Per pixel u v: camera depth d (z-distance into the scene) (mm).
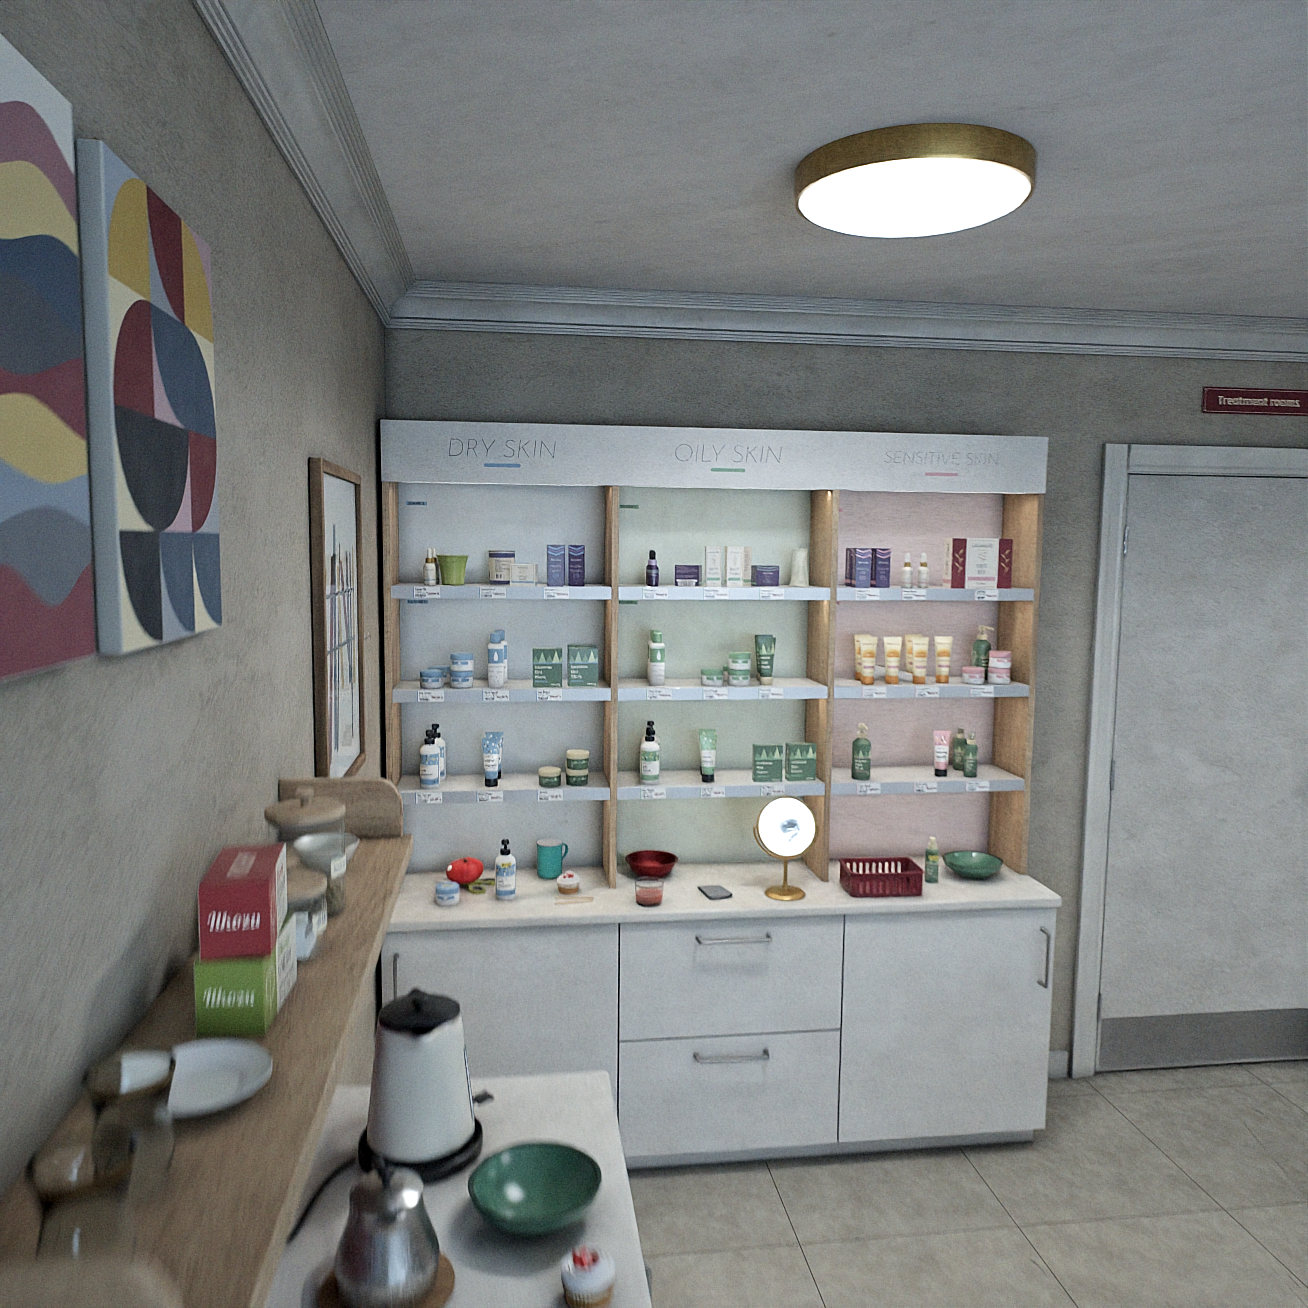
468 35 1510
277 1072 920
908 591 3032
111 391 896
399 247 2560
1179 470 3361
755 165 2013
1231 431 3385
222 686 1314
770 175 2067
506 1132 1583
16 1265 534
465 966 2783
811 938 2906
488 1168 1422
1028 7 1415
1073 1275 2568
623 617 3154
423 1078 1454
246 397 1437
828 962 2921
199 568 1144
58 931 838
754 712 3240
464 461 2827
